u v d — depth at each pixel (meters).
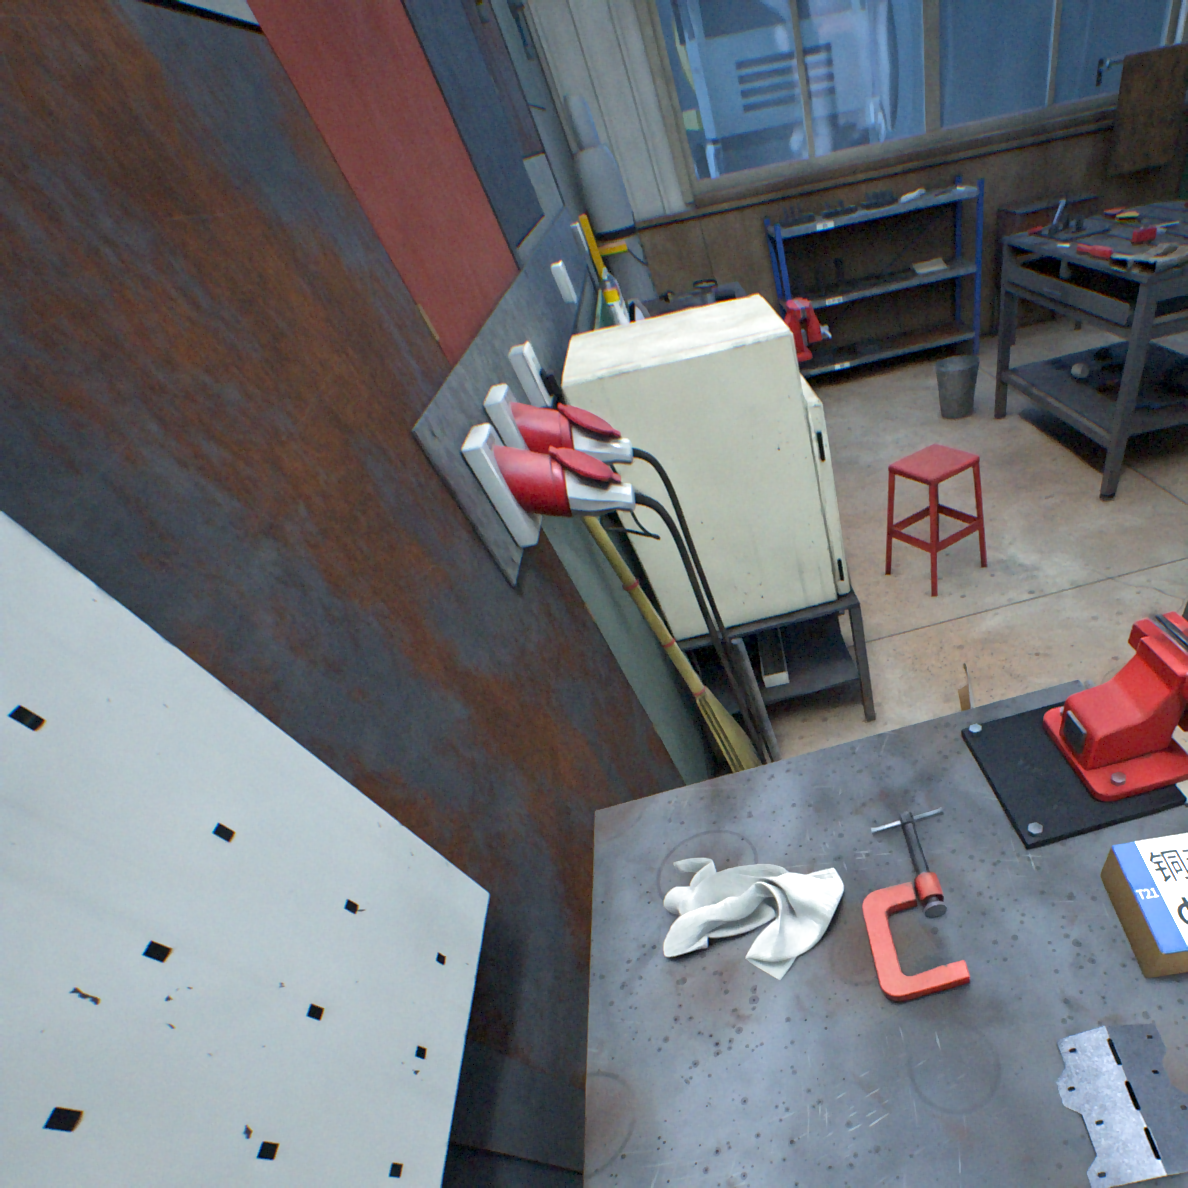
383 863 0.393
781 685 2.002
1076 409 2.980
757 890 0.598
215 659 0.340
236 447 0.400
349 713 0.432
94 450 0.308
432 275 0.835
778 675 1.973
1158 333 2.383
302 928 0.321
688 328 1.372
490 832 0.568
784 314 4.369
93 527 0.296
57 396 0.298
